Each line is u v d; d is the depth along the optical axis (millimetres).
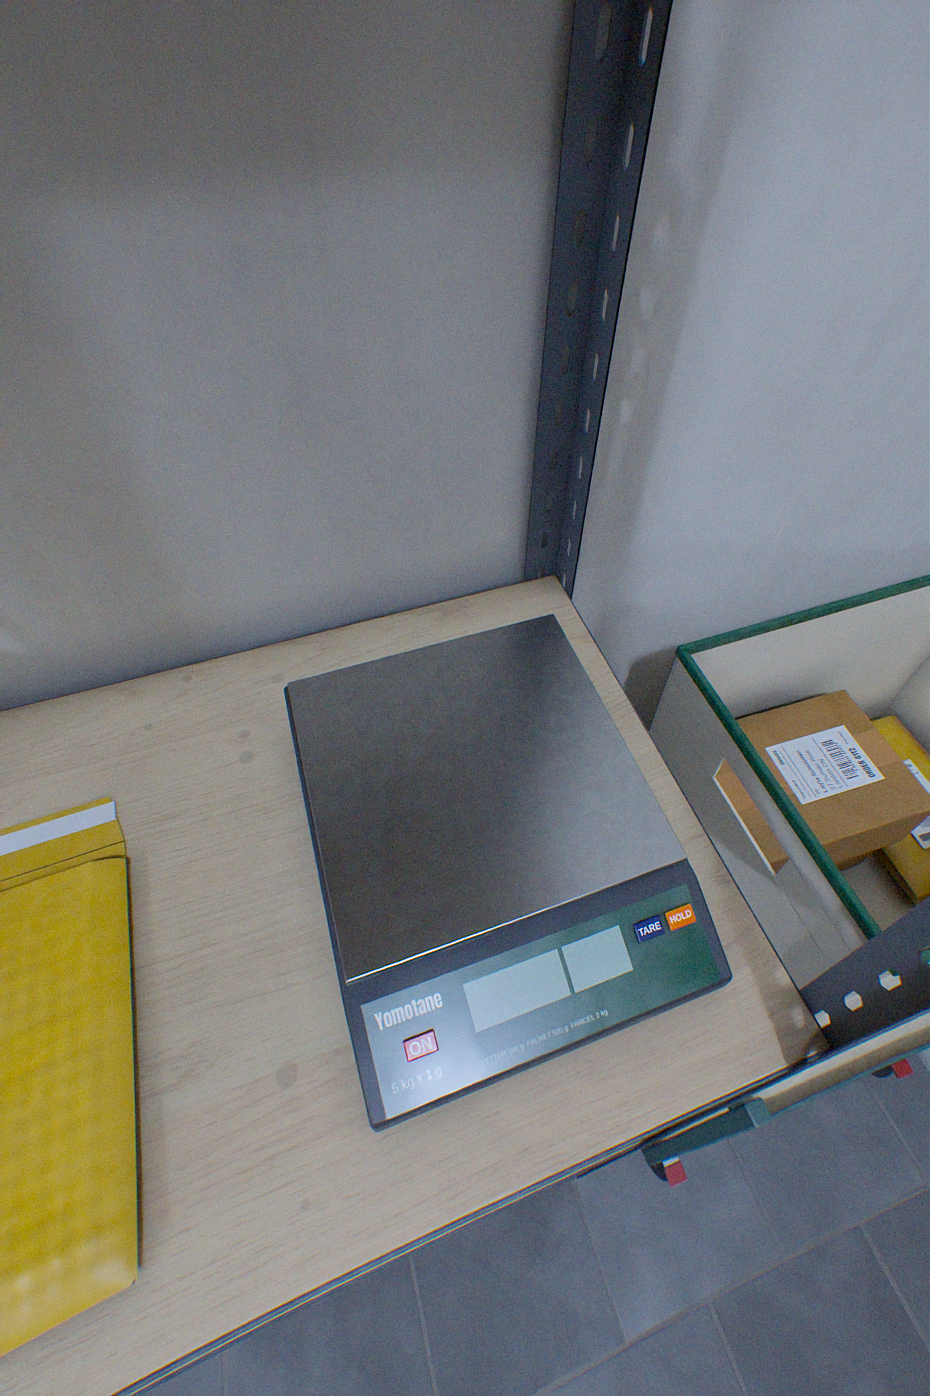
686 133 406
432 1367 969
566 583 615
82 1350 308
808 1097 650
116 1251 316
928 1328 1008
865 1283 1034
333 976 406
